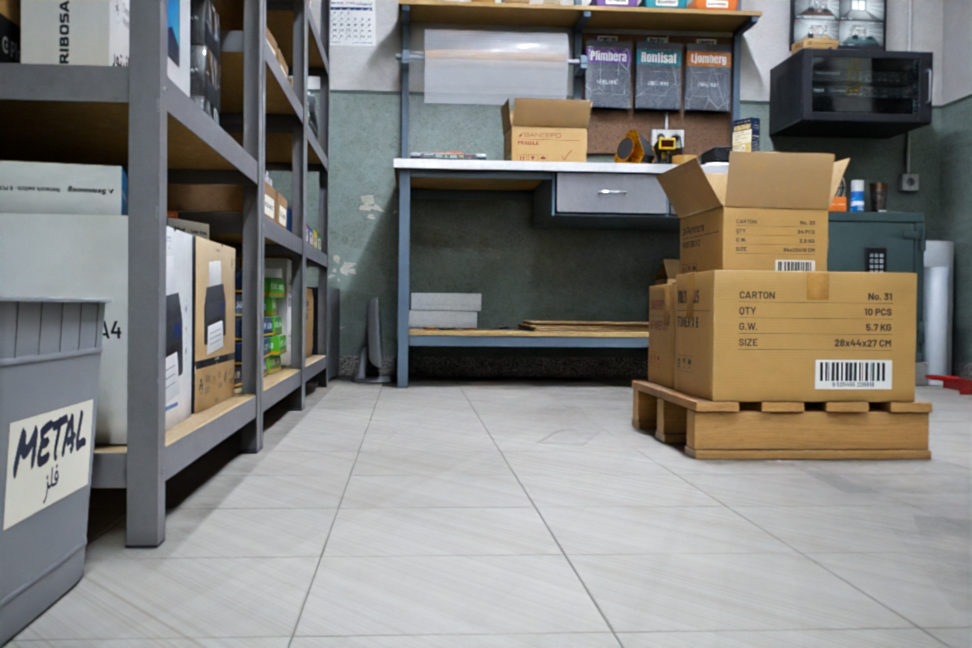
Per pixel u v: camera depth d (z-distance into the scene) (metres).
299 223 2.973
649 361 2.635
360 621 0.978
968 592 1.103
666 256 4.561
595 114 4.504
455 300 4.318
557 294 4.528
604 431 2.526
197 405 1.719
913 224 4.192
